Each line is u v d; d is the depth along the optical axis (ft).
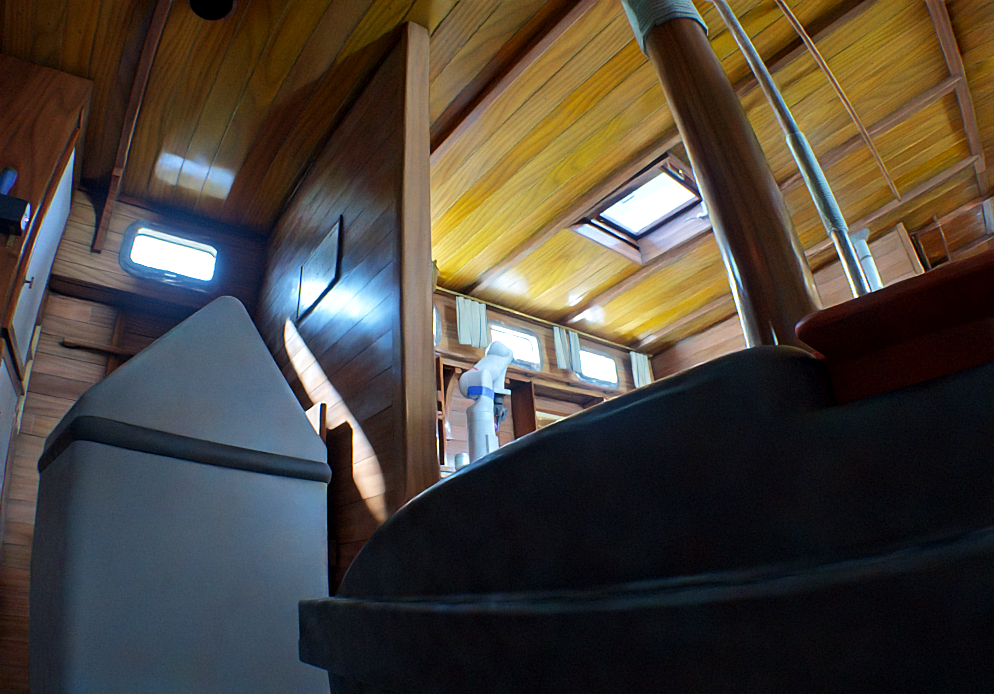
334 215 5.518
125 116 5.328
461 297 9.890
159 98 5.383
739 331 12.198
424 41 5.165
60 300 6.077
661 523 0.492
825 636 0.292
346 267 4.892
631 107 6.603
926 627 0.244
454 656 0.567
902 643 0.253
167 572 1.748
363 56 5.491
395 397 3.581
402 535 0.830
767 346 0.477
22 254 3.975
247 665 1.858
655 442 0.518
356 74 5.696
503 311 10.942
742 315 1.831
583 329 12.257
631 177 7.783
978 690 0.207
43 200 4.276
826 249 10.172
